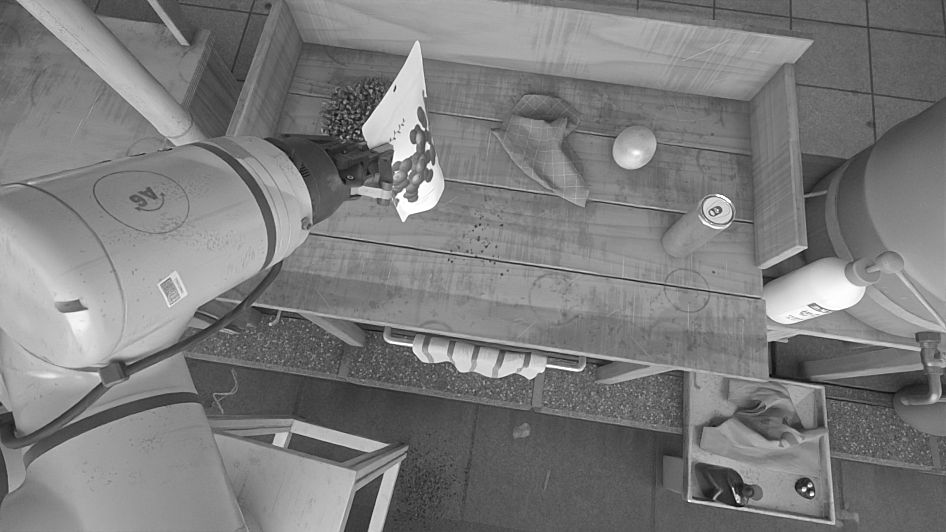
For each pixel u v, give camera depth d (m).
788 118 0.791
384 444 1.363
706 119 0.917
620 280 0.814
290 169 0.335
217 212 0.276
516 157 0.870
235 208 0.287
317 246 0.824
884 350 1.140
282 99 0.901
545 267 0.825
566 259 0.824
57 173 0.239
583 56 0.882
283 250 0.337
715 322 0.793
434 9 0.830
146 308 0.244
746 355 0.777
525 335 0.782
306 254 0.819
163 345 0.303
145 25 0.990
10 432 0.291
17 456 0.491
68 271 0.210
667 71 0.887
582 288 0.808
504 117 0.911
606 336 0.783
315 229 0.834
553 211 0.852
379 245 0.826
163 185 0.258
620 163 0.847
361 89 0.926
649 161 0.886
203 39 0.982
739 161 0.889
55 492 0.268
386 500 1.318
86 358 0.234
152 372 0.312
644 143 0.804
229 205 0.284
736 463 1.310
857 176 0.840
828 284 0.768
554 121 0.861
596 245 0.833
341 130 0.857
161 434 0.296
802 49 0.796
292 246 0.346
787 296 0.847
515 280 0.811
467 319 0.789
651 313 0.796
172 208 0.255
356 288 0.802
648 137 0.806
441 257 0.821
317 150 0.380
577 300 0.801
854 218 0.826
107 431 0.281
